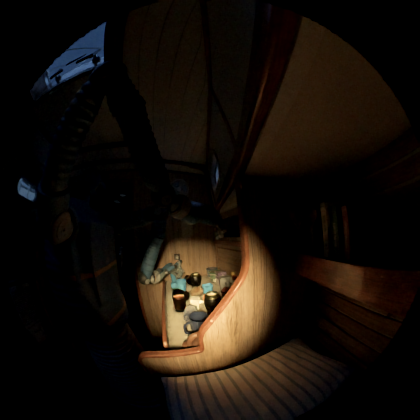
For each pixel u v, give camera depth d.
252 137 0.220
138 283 1.042
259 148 0.251
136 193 1.168
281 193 0.431
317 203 0.515
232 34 0.084
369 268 0.109
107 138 0.576
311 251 0.382
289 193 0.446
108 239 0.580
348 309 0.223
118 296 0.494
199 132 0.751
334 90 0.070
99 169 1.015
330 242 0.292
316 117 0.138
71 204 0.337
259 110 0.152
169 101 0.497
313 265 0.299
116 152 0.856
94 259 0.382
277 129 0.187
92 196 0.536
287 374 0.128
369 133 0.106
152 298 1.063
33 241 0.333
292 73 0.074
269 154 0.277
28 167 0.295
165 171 0.363
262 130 0.196
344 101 0.078
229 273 1.047
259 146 0.244
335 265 0.211
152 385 0.277
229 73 0.203
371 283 0.094
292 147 0.240
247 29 0.051
